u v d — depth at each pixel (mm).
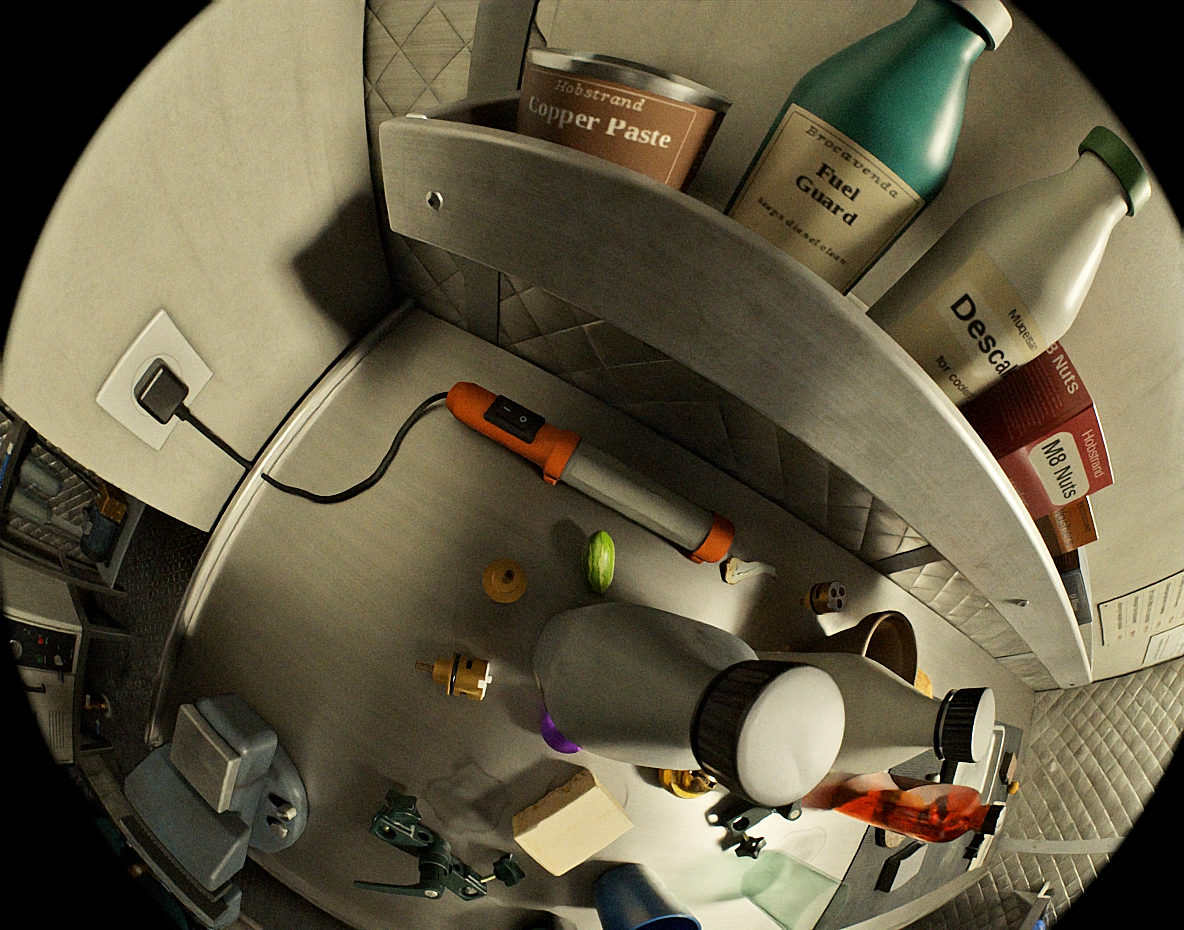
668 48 90
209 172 71
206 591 191
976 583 122
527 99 78
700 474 382
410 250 293
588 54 85
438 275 313
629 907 149
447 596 271
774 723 68
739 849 223
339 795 173
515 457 333
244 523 229
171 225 68
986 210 56
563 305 294
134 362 85
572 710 121
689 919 143
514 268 106
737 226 73
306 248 203
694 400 327
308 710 195
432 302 354
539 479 331
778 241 106
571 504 331
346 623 236
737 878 217
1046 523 113
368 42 90
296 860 118
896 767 302
